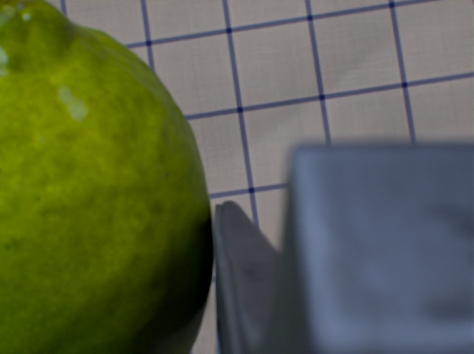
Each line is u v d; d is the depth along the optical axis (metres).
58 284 0.132
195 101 0.406
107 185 0.135
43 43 0.138
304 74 0.404
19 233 0.130
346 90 0.402
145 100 0.143
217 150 0.404
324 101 0.402
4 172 0.130
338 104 0.402
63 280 0.132
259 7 0.408
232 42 0.407
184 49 0.409
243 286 0.105
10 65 0.136
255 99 0.405
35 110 0.135
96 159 0.135
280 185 0.400
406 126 0.399
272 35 0.406
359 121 0.400
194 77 0.407
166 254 0.140
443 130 0.397
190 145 0.148
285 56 0.405
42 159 0.132
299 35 0.406
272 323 0.058
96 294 0.134
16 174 0.131
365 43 0.403
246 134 0.403
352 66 0.403
